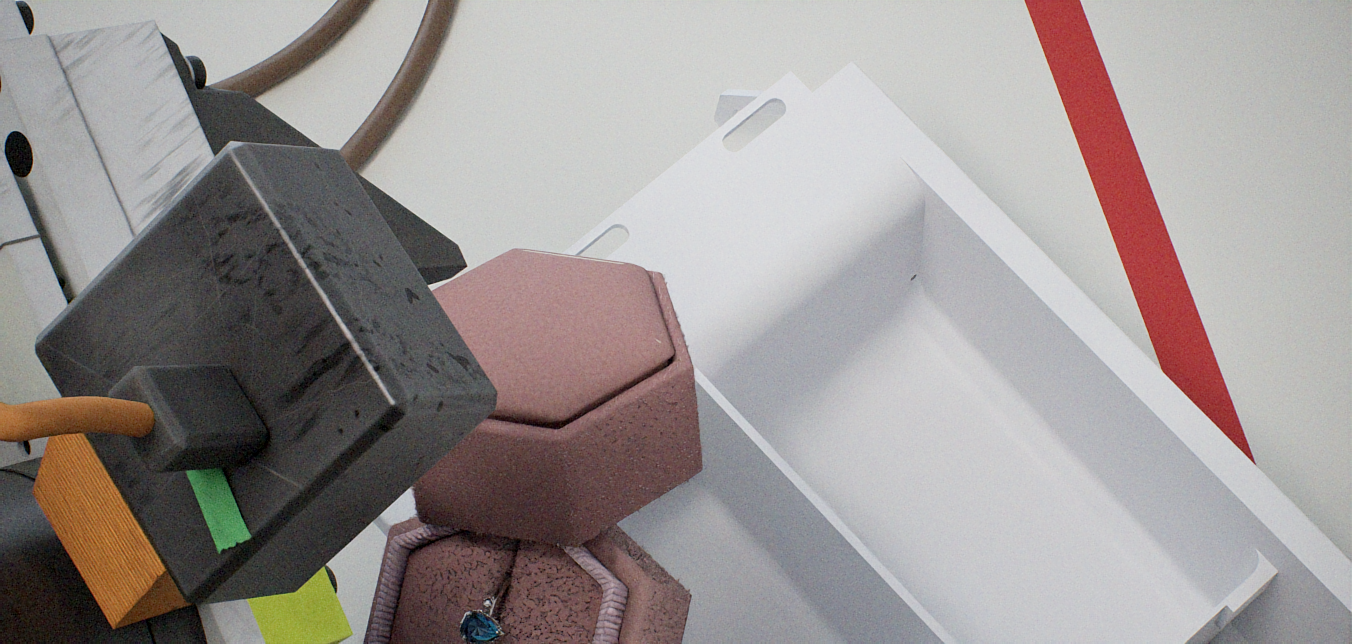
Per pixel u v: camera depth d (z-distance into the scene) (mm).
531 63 801
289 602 441
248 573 399
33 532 427
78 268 457
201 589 397
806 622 735
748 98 767
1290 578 696
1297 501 762
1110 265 785
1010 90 803
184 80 486
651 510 739
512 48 803
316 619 443
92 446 406
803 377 744
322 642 442
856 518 744
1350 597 683
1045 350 722
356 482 394
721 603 734
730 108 780
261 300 392
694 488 741
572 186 788
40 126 461
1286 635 718
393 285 399
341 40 802
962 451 752
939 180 715
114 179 466
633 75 801
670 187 711
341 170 409
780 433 748
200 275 396
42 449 453
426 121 794
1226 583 726
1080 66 806
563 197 787
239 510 394
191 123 480
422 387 387
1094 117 800
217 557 395
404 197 785
